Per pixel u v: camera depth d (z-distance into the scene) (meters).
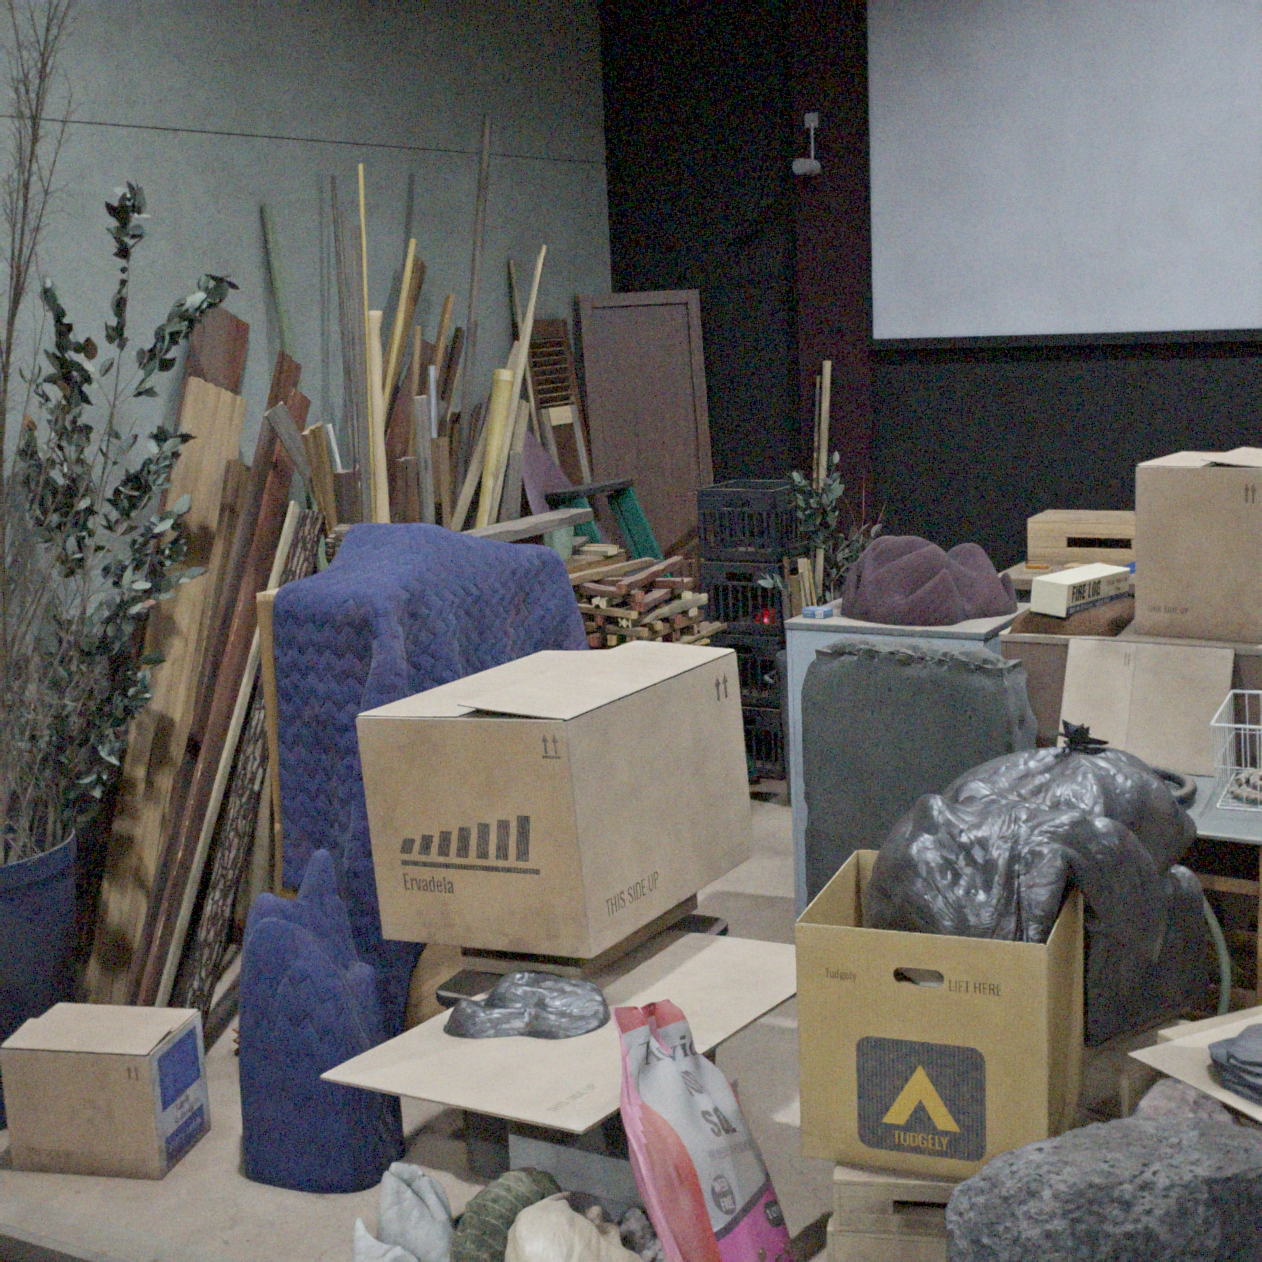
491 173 6.539
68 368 4.303
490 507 5.712
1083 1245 2.671
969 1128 3.152
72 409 4.339
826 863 4.839
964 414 6.768
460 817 3.712
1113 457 6.524
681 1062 3.191
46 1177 3.992
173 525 4.545
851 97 6.711
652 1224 3.199
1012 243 6.535
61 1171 4.004
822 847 4.838
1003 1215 2.728
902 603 4.834
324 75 5.713
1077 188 6.387
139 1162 3.955
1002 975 3.080
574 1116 3.106
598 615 5.567
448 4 6.261
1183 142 6.185
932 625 4.805
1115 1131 2.852
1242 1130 2.909
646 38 7.129
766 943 3.919
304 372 5.704
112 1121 3.951
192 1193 3.890
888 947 3.145
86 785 4.377
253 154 5.449
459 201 6.377
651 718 3.822
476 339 5.915
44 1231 3.756
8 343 3.564
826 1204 3.725
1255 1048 3.271
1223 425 6.316
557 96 6.893
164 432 4.613
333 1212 3.782
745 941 3.947
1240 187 6.121
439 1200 3.374
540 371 6.799
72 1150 3.986
